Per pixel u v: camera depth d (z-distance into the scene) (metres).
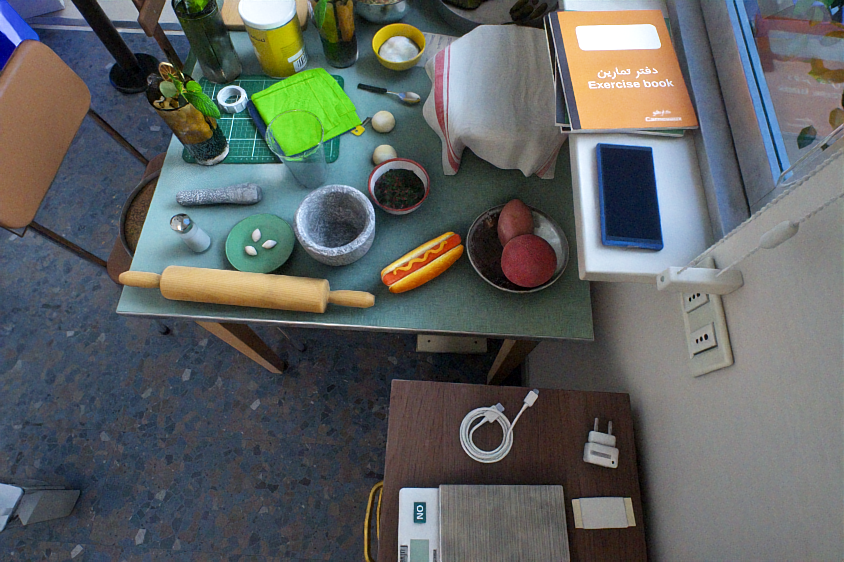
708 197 0.594
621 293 0.777
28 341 1.523
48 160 0.961
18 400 1.452
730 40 0.625
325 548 1.304
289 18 0.868
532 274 0.721
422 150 0.907
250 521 1.328
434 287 0.799
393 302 0.788
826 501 0.367
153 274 0.765
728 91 0.624
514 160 0.814
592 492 0.633
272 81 0.966
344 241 0.804
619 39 0.682
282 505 1.344
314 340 1.529
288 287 0.738
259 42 0.894
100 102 1.900
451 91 0.805
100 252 1.645
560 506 0.602
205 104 0.738
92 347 1.516
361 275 0.806
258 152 0.899
